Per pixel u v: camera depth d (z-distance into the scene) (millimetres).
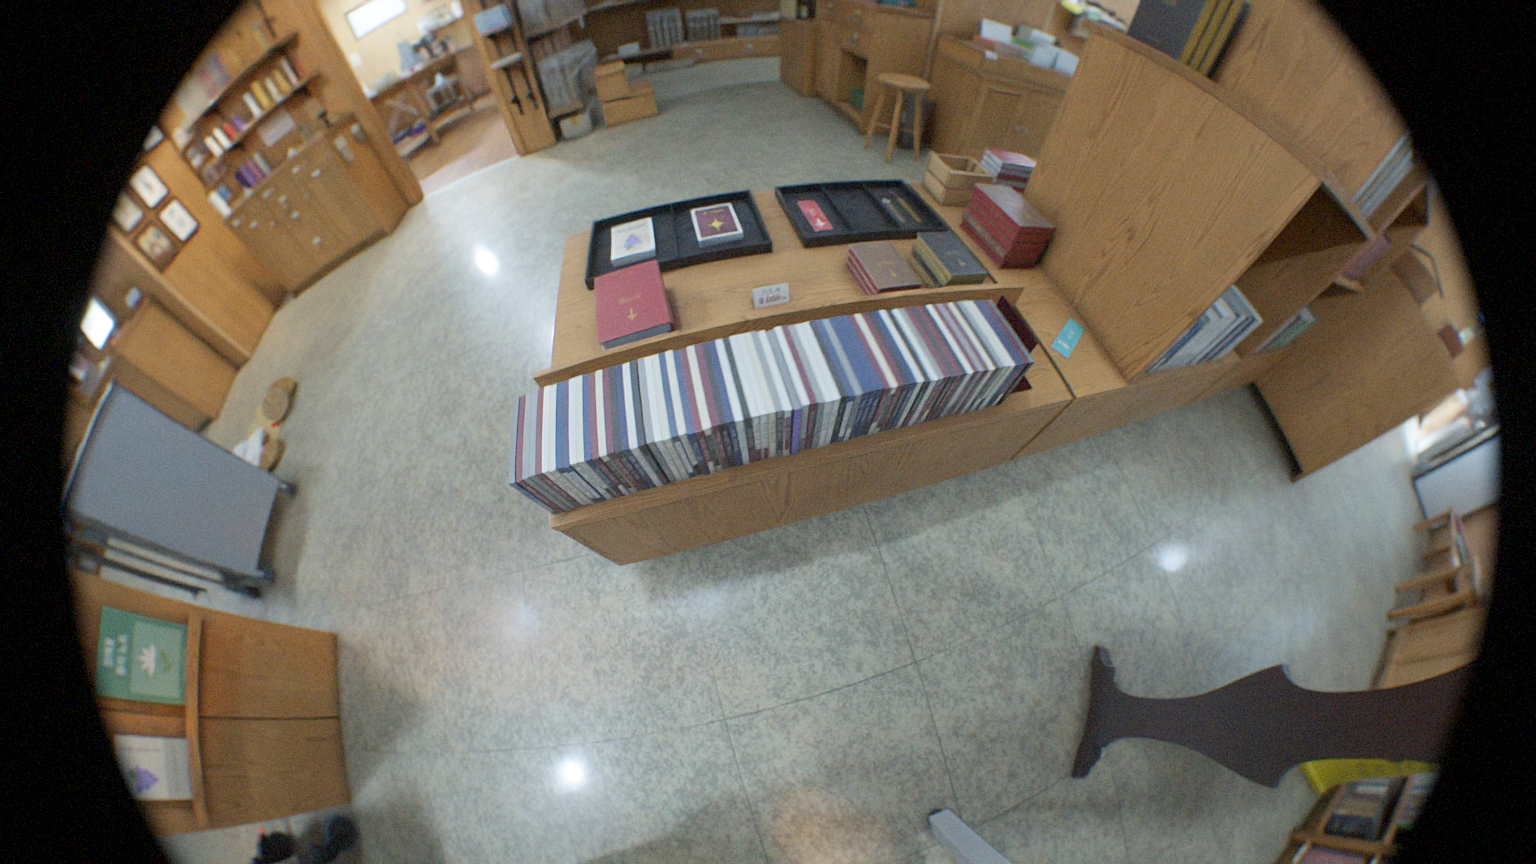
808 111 2091
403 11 1899
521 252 1444
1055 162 647
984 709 785
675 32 2570
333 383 1194
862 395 514
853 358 531
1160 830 593
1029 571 913
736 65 2793
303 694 589
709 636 859
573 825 666
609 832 667
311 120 932
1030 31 1187
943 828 606
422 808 626
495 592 880
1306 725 231
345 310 1417
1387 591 741
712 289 760
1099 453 1052
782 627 870
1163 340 569
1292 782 536
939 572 917
